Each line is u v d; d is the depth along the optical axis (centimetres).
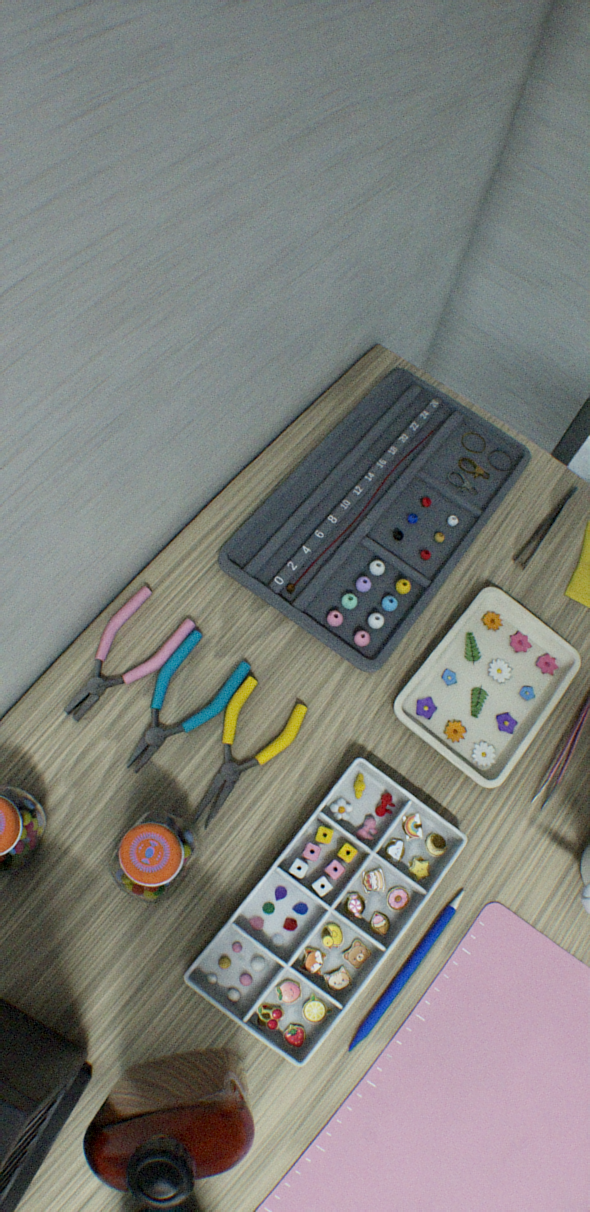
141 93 26.6
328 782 56.6
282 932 51.6
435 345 95.8
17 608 48.4
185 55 26.8
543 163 64.8
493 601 63.3
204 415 53.9
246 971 50.3
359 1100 47.4
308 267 51.2
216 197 36.5
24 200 26.1
